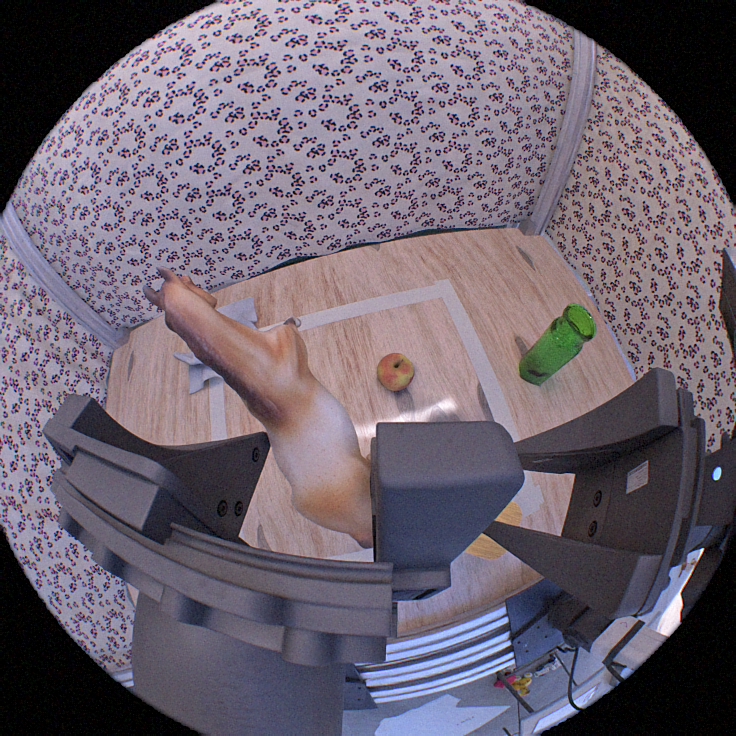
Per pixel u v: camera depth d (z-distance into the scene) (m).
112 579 0.257
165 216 0.370
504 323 0.510
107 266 0.371
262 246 0.541
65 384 0.345
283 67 0.195
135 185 0.272
